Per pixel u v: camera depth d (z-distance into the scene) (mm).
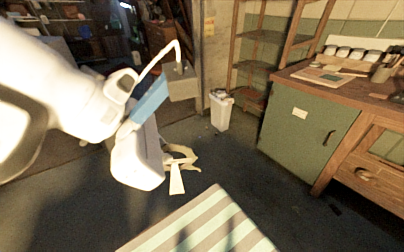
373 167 1546
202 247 630
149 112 310
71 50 4251
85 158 2045
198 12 1945
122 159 279
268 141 1793
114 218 1516
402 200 1339
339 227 1442
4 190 1782
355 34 1517
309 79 1323
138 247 639
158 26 3097
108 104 271
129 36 4711
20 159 215
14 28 217
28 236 1464
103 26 4260
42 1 3750
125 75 297
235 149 2088
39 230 1489
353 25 1511
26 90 216
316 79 1310
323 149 1391
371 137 1576
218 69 2382
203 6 1879
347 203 1585
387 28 1395
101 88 272
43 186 1790
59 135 2367
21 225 1530
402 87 1189
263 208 1542
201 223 689
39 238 1446
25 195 1729
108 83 281
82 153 2110
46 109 226
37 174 1902
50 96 230
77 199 1665
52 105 234
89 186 1762
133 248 637
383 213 1532
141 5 3660
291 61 1945
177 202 1597
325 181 1486
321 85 1273
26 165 227
